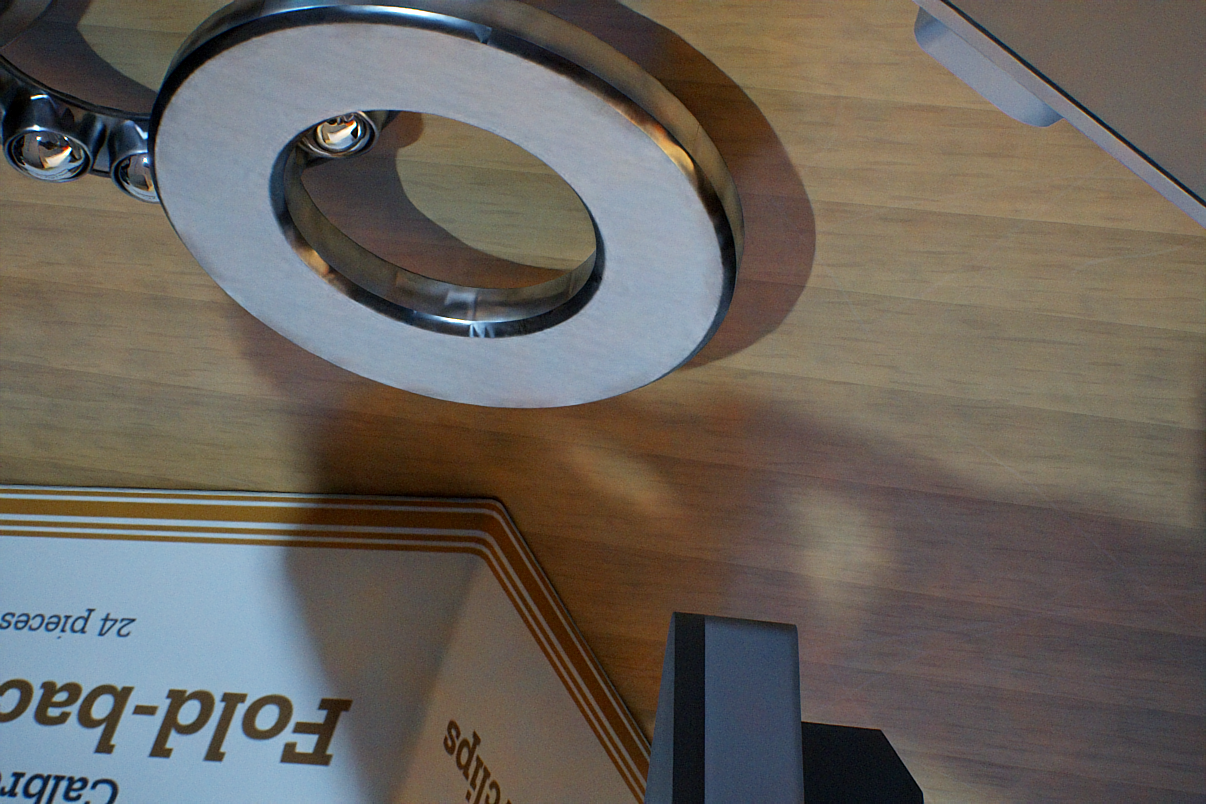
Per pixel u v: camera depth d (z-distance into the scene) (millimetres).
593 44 241
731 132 259
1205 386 268
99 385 316
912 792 174
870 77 249
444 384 273
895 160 256
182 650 314
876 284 269
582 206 272
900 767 175
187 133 254
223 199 260
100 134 268
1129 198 252
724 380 287
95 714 313
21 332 312
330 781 298
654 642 326
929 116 251
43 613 323
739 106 256
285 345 301
